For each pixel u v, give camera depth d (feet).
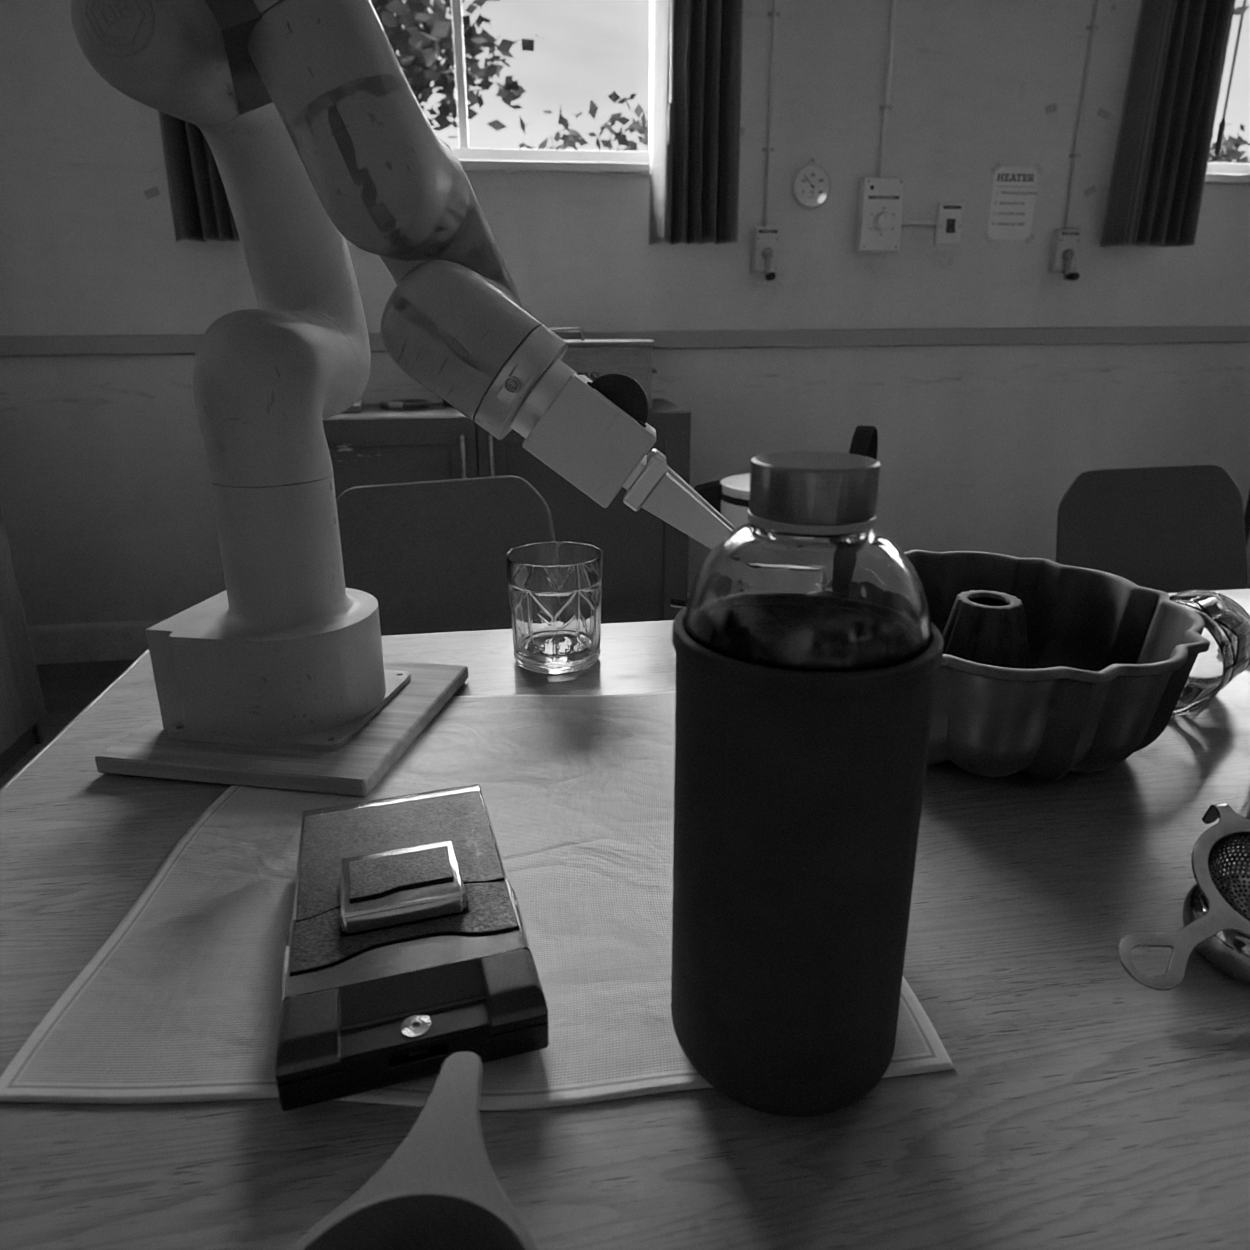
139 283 8.005
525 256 8.413
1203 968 1.313
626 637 2.709
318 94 1.599
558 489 7.704
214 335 1.760
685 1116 1.074
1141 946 1.271
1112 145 8.907
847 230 8.777
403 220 1.668
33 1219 0.956
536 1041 1.145
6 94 7.435
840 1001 0.985
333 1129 1.060
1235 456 10.175
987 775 1.797
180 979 1.298
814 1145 1.036
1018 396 9.567
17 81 7.419
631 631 2.761
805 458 0.953
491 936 1.243
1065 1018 1.221
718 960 1.012
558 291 8.552
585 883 1.513
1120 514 4.722
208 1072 1.136
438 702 2.165
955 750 1.783
